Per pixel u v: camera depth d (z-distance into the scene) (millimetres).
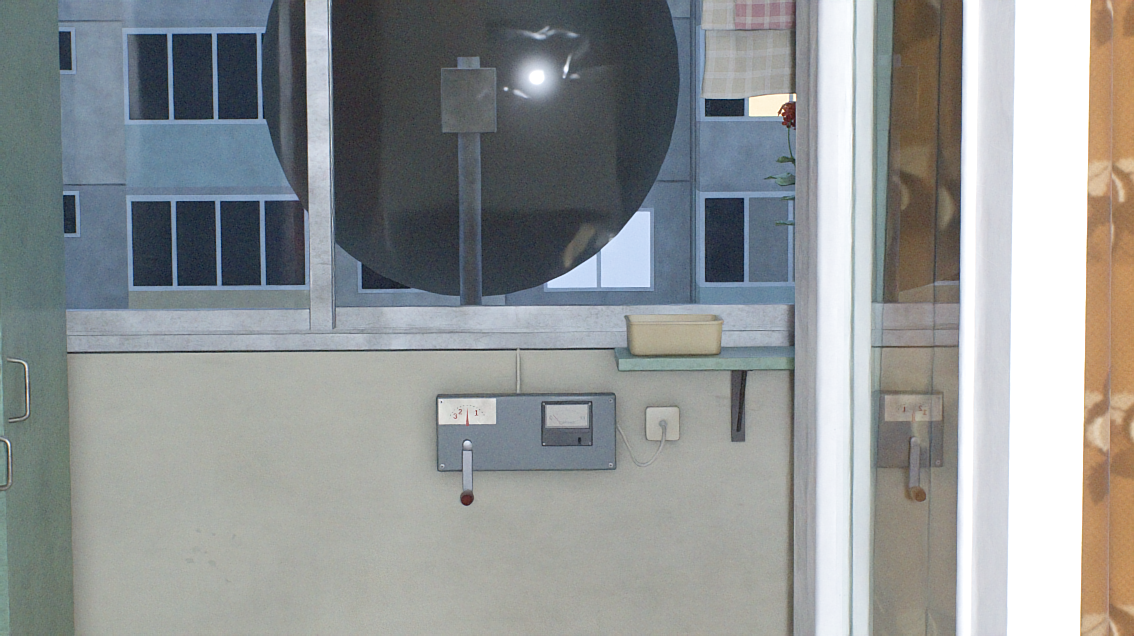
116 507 4149
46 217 3928
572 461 4118
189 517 4153
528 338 4152
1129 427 2043
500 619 4181
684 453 4157
